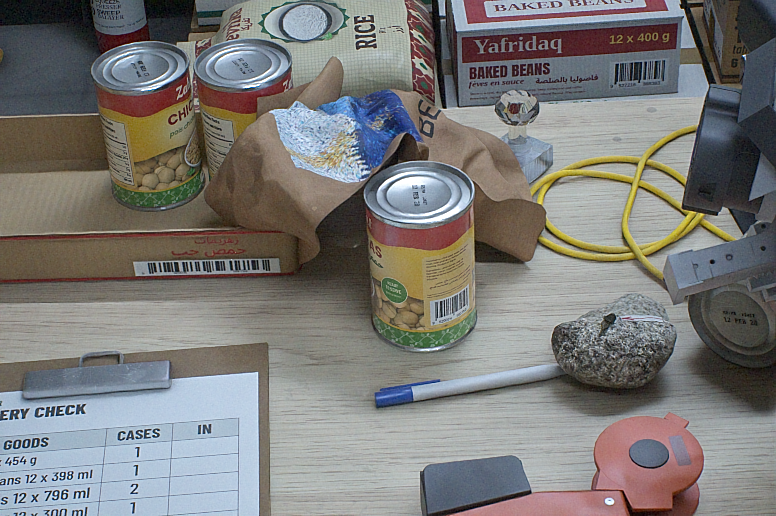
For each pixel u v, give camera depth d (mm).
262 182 1122
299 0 2405
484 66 2295
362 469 1028
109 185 1296
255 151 1140
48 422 1072
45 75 3251
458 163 1186
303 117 1188
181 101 1224
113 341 1142
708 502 991
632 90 2331
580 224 1229
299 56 2282
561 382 1086
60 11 3418
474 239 1100
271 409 1078
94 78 1214
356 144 1156
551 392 1078
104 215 1263
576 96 2332
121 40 3259
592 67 2304
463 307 1108
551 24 2261
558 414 1061
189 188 1267
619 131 1330
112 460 1040
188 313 1164
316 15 2365
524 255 1181
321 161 1156
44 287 1197
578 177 1279
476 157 1205
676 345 1111
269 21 2357
